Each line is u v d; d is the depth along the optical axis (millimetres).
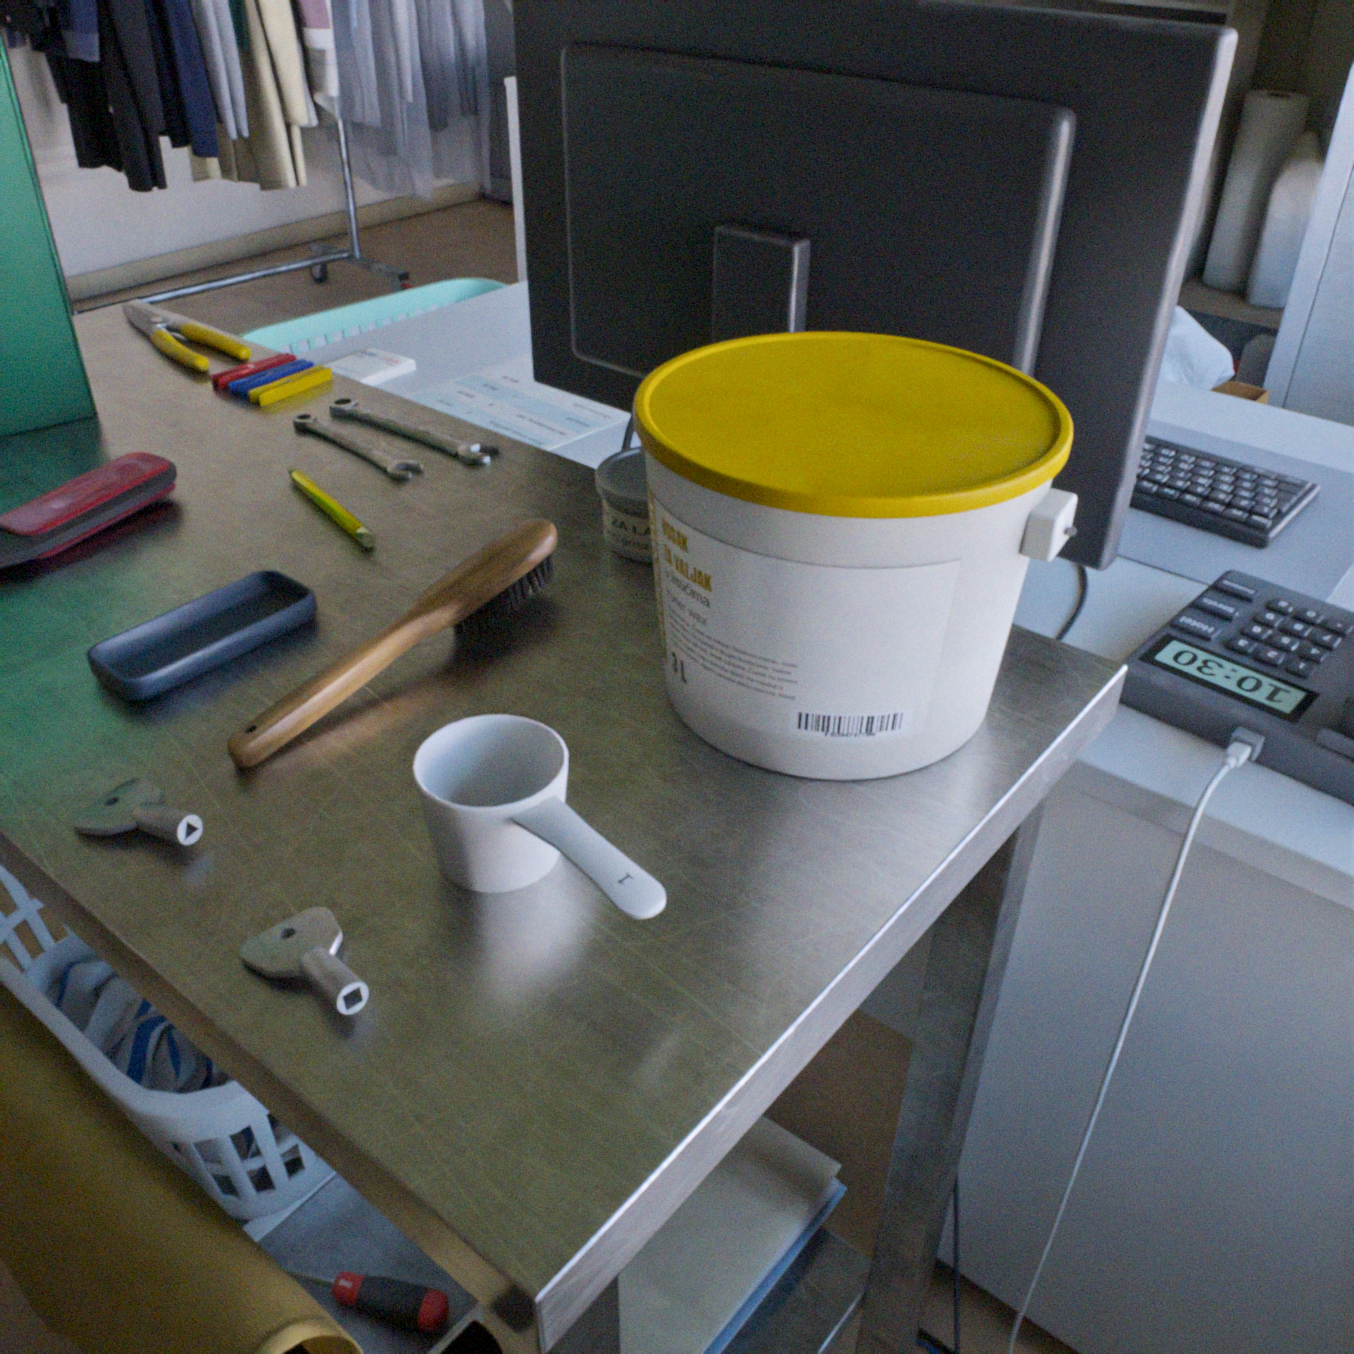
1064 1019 959
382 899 515
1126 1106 957
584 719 622
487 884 516
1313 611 858
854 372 602
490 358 1363
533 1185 406
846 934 502
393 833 550
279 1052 450
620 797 572
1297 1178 879
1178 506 1041
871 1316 1029
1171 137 673
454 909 511
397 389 1284
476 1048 452
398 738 607
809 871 532
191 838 534
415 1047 452
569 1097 435
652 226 902
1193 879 825
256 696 635
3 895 1697
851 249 806
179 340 1084
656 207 892
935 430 544
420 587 729
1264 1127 878
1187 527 1040
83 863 531
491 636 685
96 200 3823
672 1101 434
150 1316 436
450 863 516
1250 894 801
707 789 577
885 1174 1357
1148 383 746
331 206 4497
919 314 795
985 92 727
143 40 2872
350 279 4081
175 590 724
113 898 513
